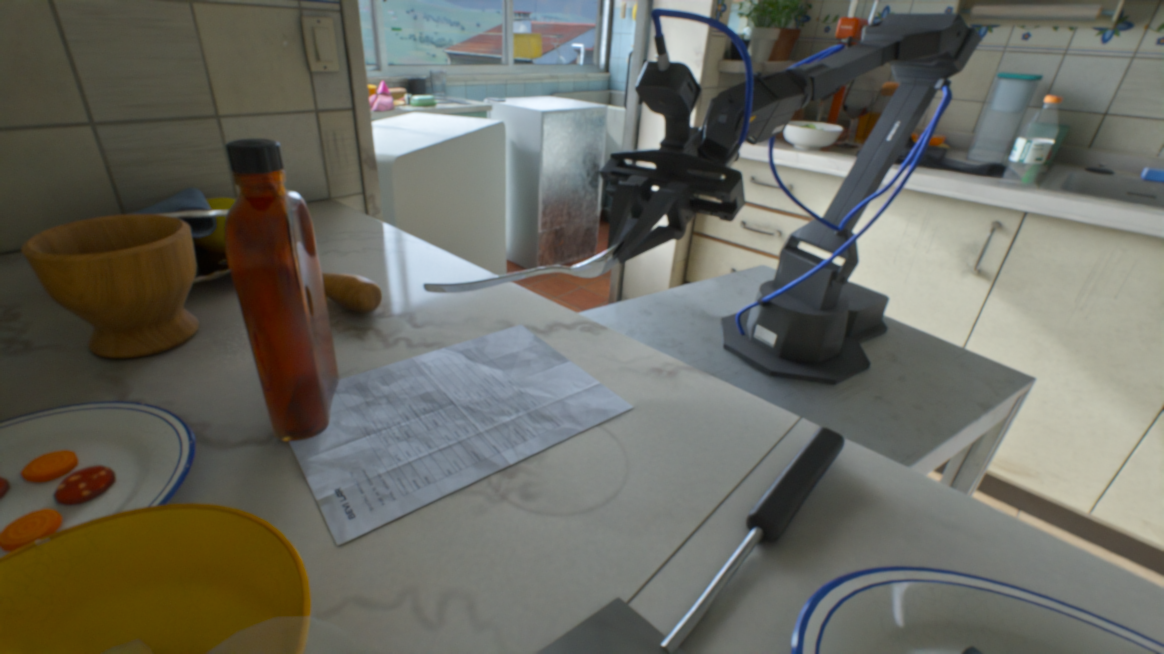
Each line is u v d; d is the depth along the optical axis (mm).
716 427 454
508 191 2935
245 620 270
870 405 696
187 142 797
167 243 477
